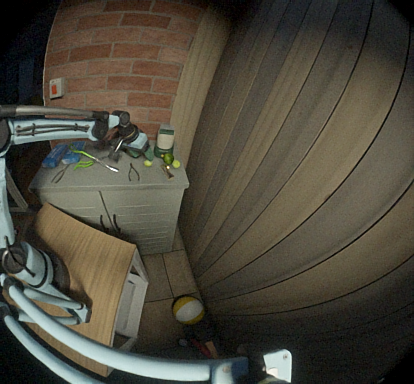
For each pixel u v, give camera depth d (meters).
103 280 0.288
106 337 0.164
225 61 0.527
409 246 0.077
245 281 0.461
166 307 0.791
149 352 0.468
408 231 0.085
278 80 0.308
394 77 0.065
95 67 0.362
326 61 0.177
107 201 0.516
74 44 0.202
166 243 0.976
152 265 1.002
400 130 0.093
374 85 0.110
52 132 0.143
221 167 0.599
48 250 0.238
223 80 0.553
